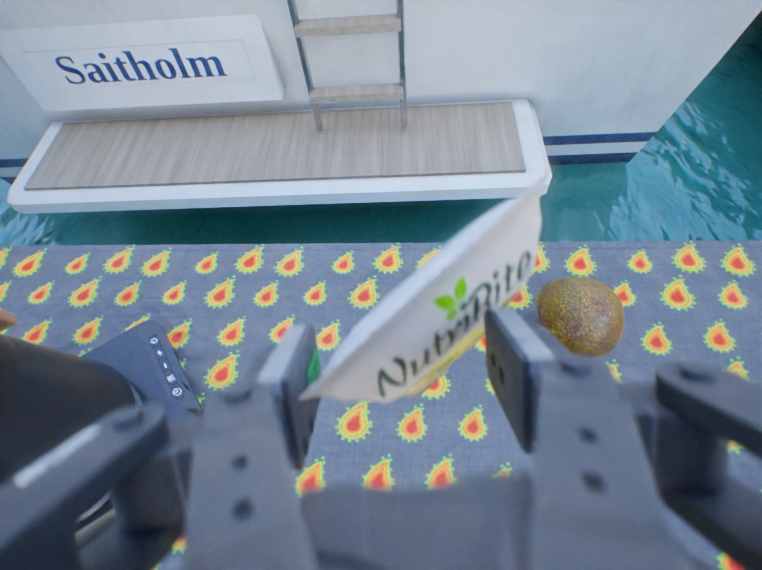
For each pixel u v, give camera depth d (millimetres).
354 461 422
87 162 1788
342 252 556
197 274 553
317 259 553
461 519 55
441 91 1792
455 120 1769
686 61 1650
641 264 516
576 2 1439
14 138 2075
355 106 1872
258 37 1547
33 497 65
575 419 62
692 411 75
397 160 1671
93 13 1486
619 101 1836
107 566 77
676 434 78
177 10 1474
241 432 67
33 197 1738
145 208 1749
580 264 522
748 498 78
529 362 94
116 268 567
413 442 428
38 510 62
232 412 83
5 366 309
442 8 1461
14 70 1667
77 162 1793
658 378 81
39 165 1799
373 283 528
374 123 1794
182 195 1699
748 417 67
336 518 57
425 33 1548
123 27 1530
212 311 523
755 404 70
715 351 455
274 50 1617
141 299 539
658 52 1614
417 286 122
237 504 52
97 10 1476
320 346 489
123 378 429
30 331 525
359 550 52
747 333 463
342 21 1408
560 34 1548
